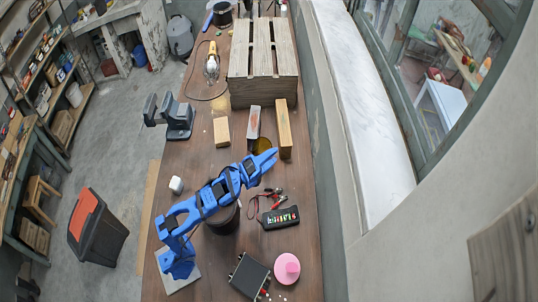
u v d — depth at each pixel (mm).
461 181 147
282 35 964
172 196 749
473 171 130
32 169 1328
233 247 676
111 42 1952
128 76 2412
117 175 1735
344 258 462
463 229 138
